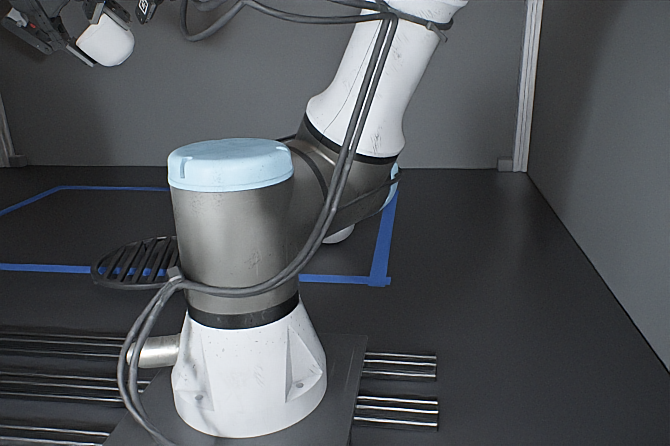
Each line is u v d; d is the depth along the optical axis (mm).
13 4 652
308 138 453
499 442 434
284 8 1201
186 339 423
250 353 402
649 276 561
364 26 407
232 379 402
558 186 933
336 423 421
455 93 1207
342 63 434
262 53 1241
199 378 424
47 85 1348
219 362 403
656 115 554
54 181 1259
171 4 1236
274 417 410
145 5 679
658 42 555
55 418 478
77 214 1021
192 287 390
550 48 1020
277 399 408
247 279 388
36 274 769
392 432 448
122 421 431
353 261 777
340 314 634
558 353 547
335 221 453
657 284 542
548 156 1011
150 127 1344
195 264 391
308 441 404
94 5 632
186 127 1329
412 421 447
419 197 1057
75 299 692
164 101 1315
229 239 376
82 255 830
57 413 485
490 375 516
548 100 1024
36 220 995
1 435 431
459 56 1180
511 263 754
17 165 1404
